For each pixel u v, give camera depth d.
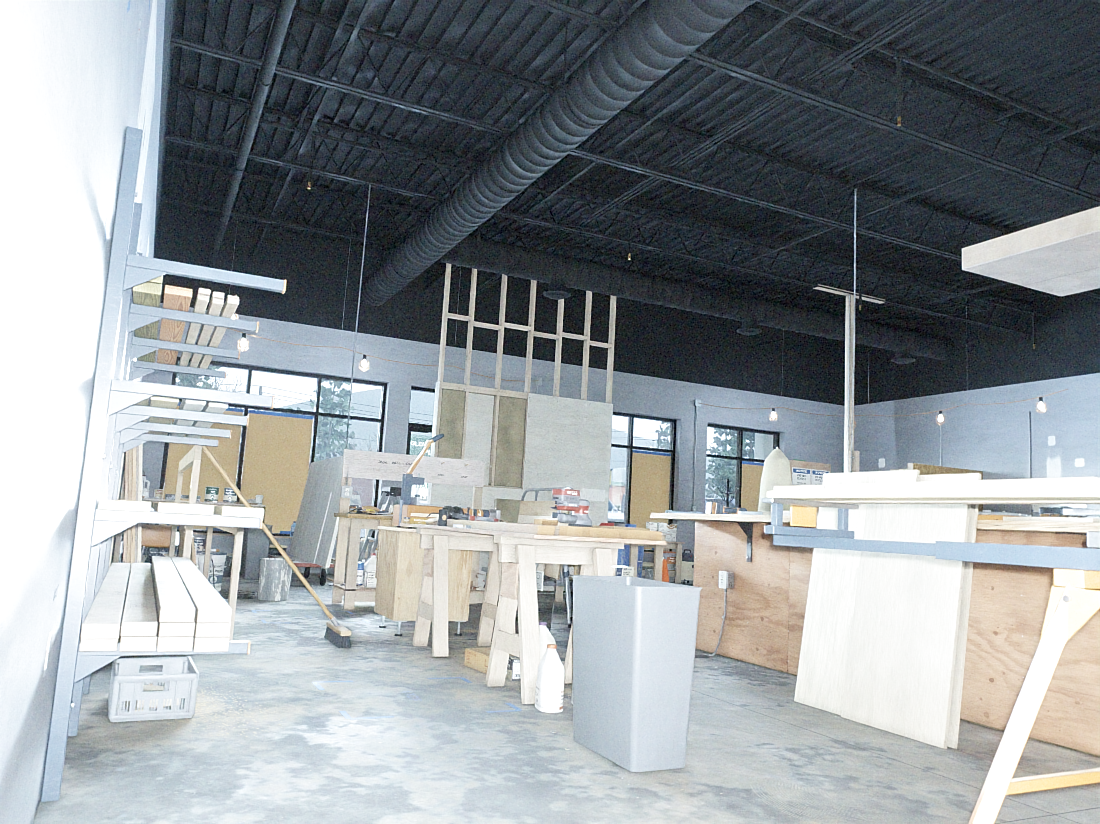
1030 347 12.466
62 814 2.174
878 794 2.745
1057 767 3.219
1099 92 6.308
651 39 4.859
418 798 2.453
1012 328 12.309
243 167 7.535
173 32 6.274
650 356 13.731
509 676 4.382
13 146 0.879
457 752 2.959
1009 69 6.550
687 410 13.960
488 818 2.321
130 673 3.476
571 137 6.023
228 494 10.401
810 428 15.125
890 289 12.291
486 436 10.171
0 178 0.834
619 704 2.928
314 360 11.311
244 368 11.032
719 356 14.361
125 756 2.696
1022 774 3.090
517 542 4.036
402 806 2.378
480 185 7.230
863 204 9.270
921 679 3.580
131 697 3.135
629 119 7.695
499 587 5.263
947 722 3.430
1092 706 3.449
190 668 3.451
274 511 11.073
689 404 13.989
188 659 3.555
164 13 4.265
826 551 4.288
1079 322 11.840
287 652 4.826
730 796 2.636
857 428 15.348
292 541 10.721
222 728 3.101
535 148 6.323
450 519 5.137
